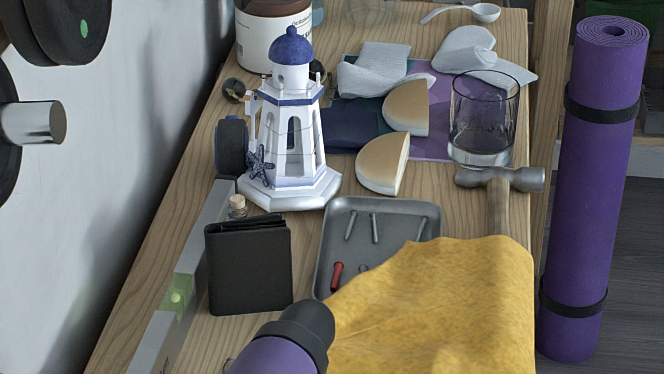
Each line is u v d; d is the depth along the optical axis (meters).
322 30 1.717
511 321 1.128
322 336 0.840
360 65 1.604
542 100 2.029
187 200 1.343
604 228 1.880
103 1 0.903
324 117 1.489
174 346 1.100
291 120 1.489
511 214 1.323
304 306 0.851
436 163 1.412
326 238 1.270
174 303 1.143
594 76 1.732
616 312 2.150
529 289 1.201
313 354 0.813
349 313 1.147
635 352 2.058
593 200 1.845
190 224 1.303
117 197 1.240
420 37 1.699
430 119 1.496
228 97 1.522
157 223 1.304
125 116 1.247
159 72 1.370
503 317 1.129
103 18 0.898
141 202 1.336
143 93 1.309
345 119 1.484
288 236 1.130
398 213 1.318
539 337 2.043
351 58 1.638
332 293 1.197
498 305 1.144
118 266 1.264
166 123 1.421
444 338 1.130
